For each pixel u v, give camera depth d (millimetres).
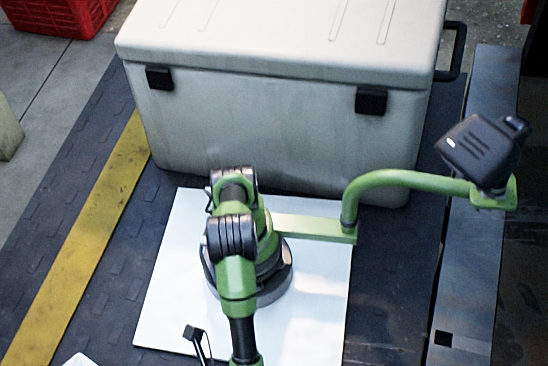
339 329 1149
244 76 1149
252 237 766
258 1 1172
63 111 2808
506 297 1128
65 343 1270
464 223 1234
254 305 785
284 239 1236
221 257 781
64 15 2977
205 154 1376
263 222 1092
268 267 1144
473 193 889
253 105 1193
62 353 1258
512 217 1218
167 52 1165
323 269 1229
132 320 1267
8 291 1399
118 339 1248
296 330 1166
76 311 1309
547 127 1324
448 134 800
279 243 1141
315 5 1129
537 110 1355
